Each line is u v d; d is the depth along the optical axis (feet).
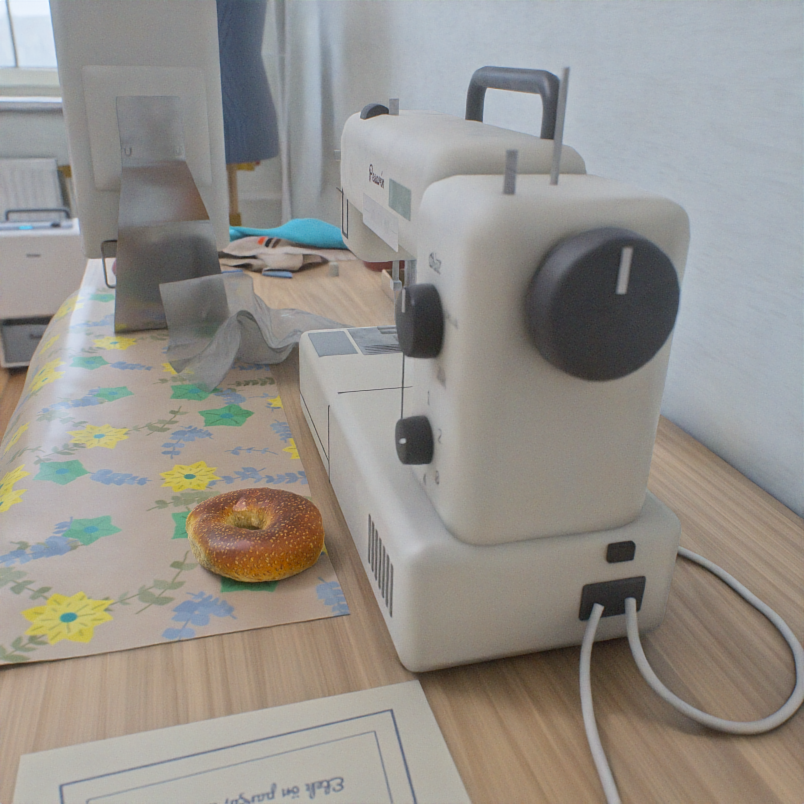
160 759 1.312
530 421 1.307
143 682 1.474
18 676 1.479
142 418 2.501
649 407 1.365
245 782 1.275
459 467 1.342
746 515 2.073
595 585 1.487
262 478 2.175
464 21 4.110
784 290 2.091
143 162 3.103
